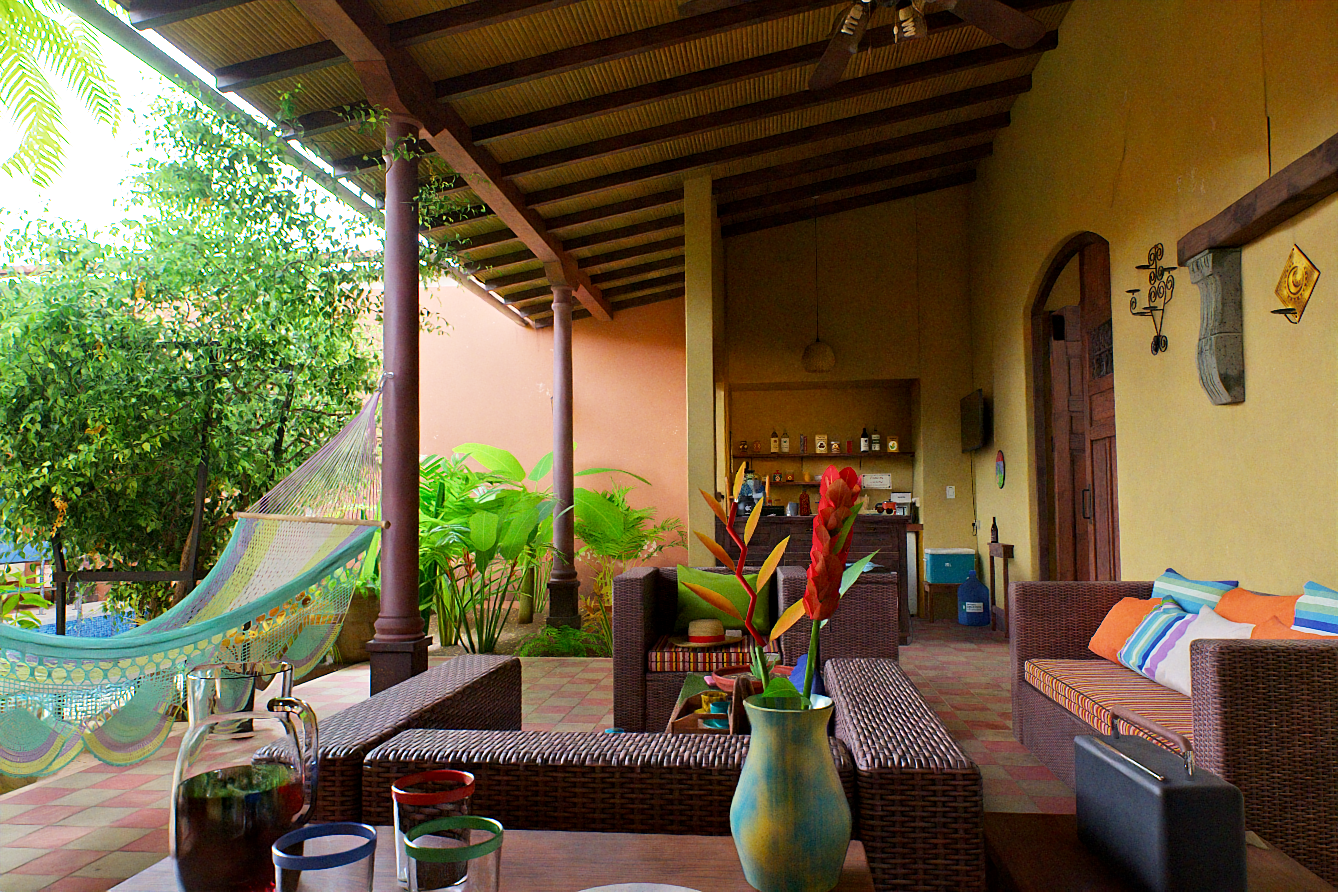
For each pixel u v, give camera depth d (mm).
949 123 7254
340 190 6238
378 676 4650
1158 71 4462
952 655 6496
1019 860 1187
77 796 3444
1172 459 4376
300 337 4738
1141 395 4733
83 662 2774
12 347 4585
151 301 4693
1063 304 6886
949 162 7882
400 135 4821
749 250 9034
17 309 4579
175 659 3065
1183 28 4186
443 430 10940
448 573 7343
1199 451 4096
